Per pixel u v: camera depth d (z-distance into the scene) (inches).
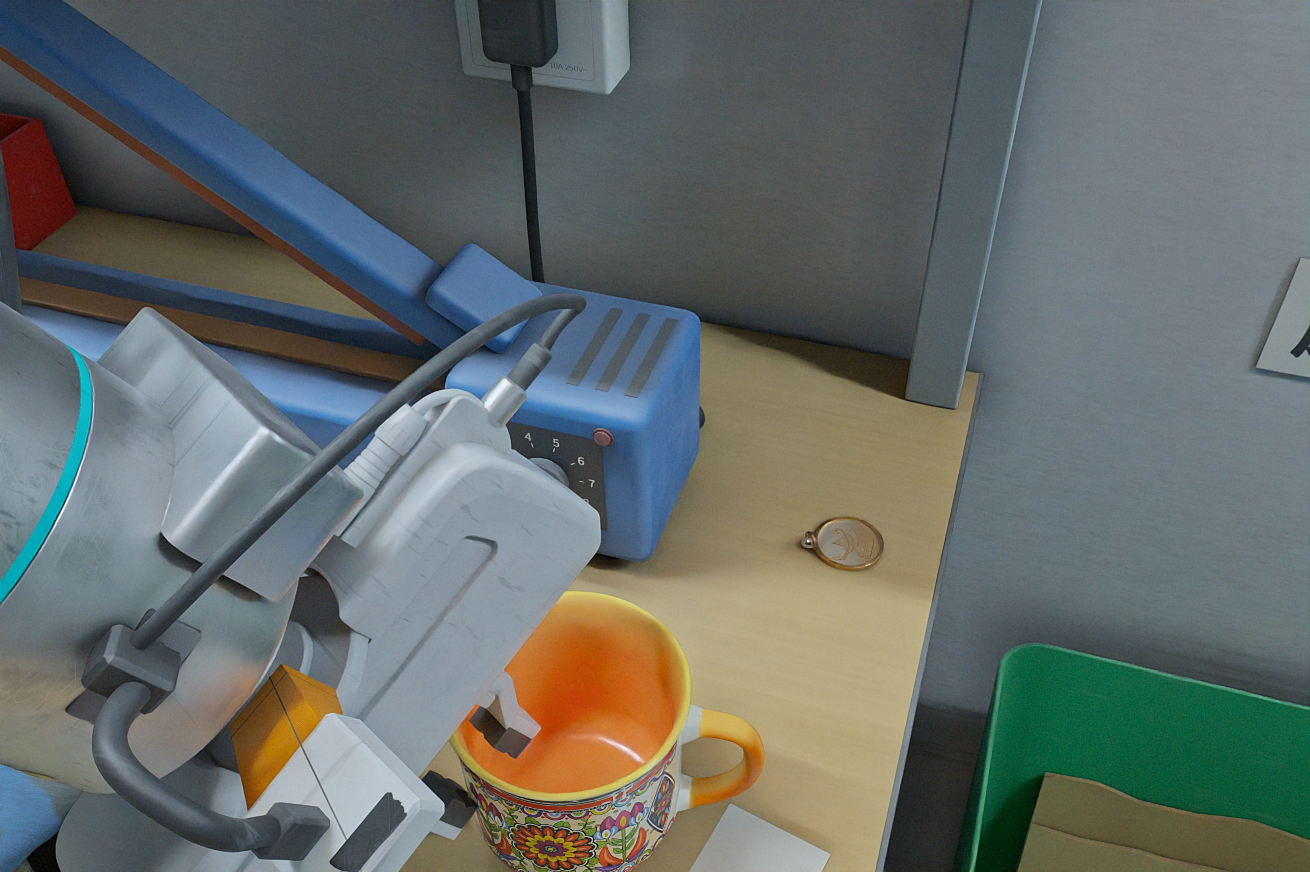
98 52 21.02
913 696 21.00
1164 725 31.94
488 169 28.66
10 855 17.15
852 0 23.21
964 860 29.57
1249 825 33.09
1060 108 23.28
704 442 26.00
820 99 24.76
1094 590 31.23
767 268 27.93
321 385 23.78
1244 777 32.19
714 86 25.34
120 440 10.94
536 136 27.61
